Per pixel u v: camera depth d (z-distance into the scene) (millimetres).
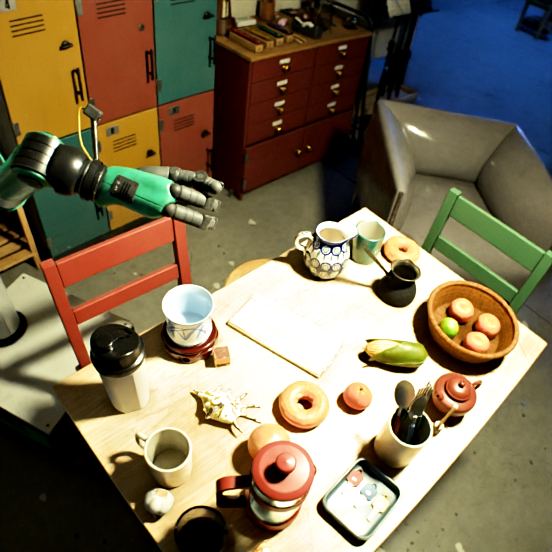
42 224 1885
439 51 4632
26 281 1652
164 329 1015
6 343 1463
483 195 2013
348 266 1265
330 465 895
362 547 796
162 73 1841
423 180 2053
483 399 1032
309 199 2647
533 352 1139
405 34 3209
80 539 1374
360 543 801
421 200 1932
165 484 813
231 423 910
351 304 1177
